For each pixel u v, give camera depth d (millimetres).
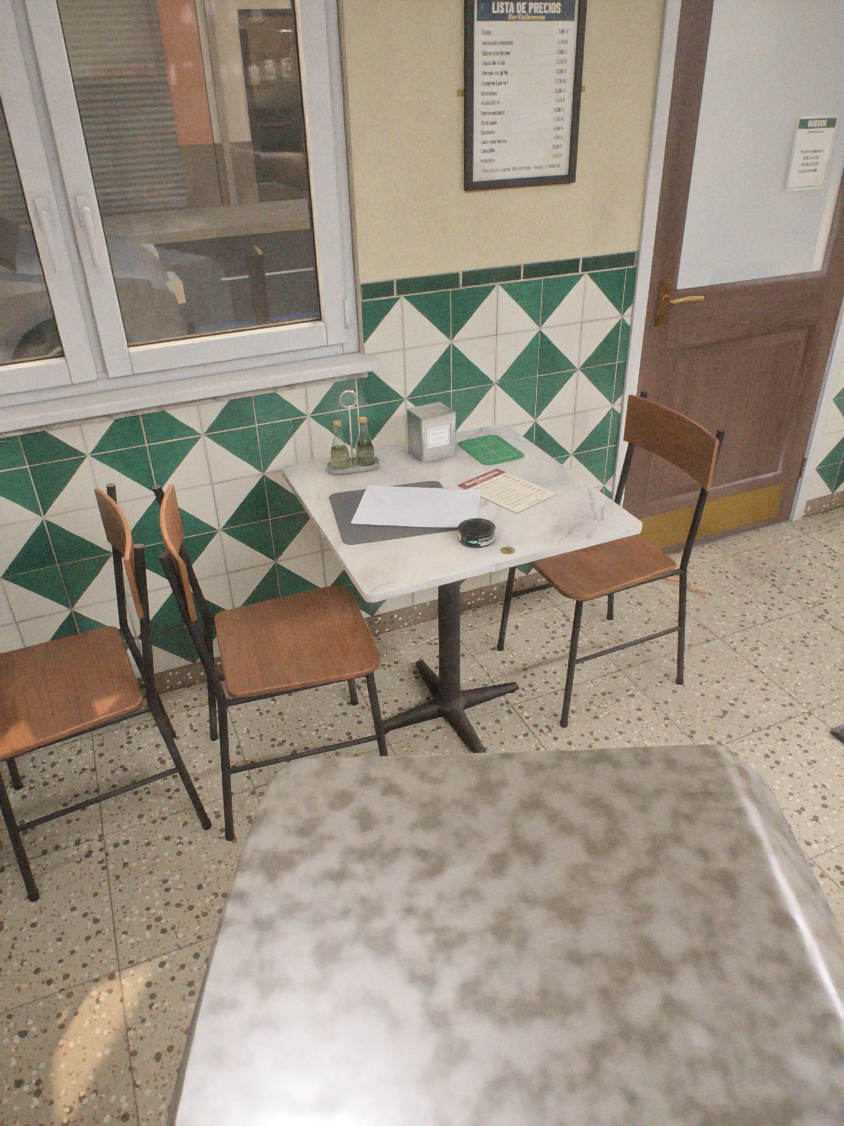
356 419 2337
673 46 2154
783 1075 634
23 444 2003
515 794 895
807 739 2282
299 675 1890
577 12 2015
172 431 2139
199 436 2176
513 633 2748
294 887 799
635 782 905
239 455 2247
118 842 2037
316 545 2491
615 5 2053
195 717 2430
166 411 2107
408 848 837
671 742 2289
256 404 2195
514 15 1960
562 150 2178
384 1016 687
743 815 860
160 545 2284
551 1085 635
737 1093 624
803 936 738
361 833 855
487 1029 675
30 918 1854
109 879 1942
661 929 749
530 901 779
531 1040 666
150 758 2288
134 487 2171
